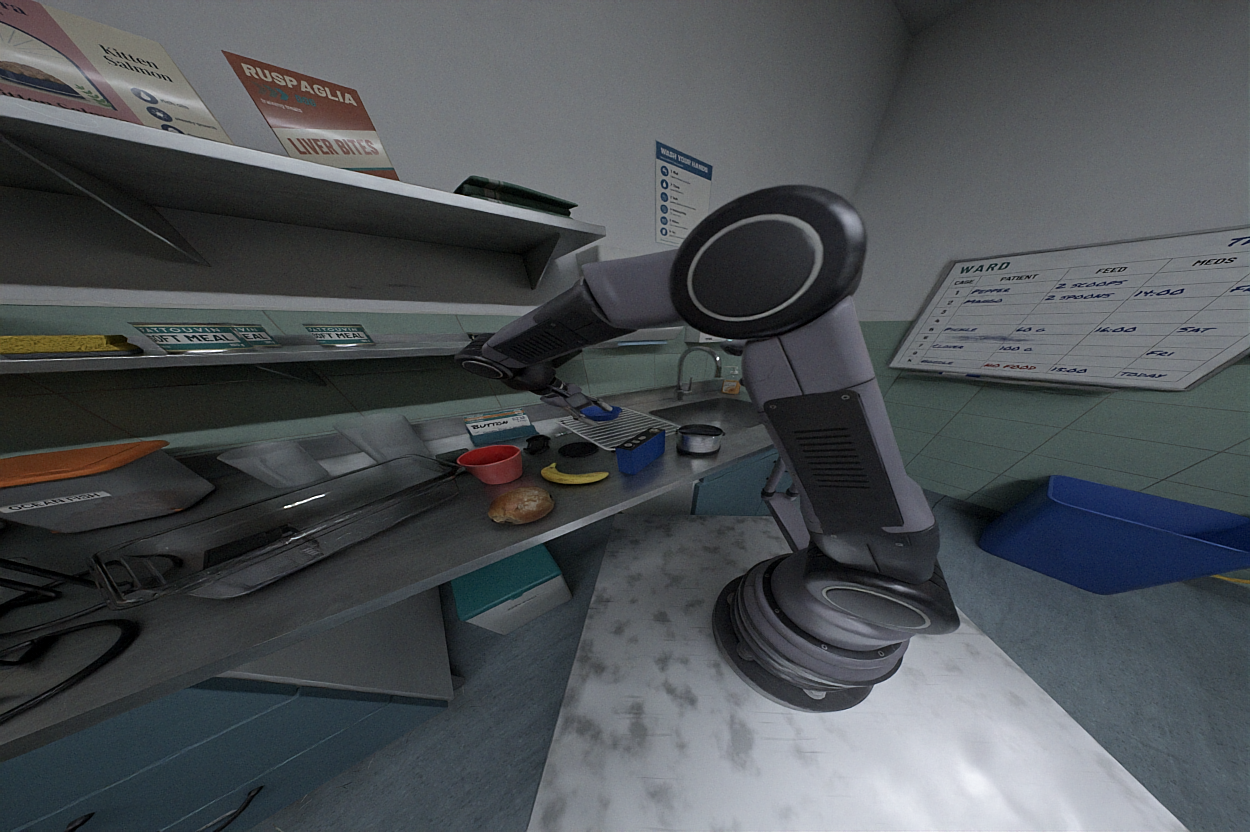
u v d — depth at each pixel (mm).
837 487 172
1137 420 947
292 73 331
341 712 436
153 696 251
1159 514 974
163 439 533
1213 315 774
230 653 270
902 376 1363
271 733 380
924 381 1310
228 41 369
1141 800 265
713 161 795
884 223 1161
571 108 579
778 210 101
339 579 350
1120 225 815
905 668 368
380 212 426
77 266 399
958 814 258
